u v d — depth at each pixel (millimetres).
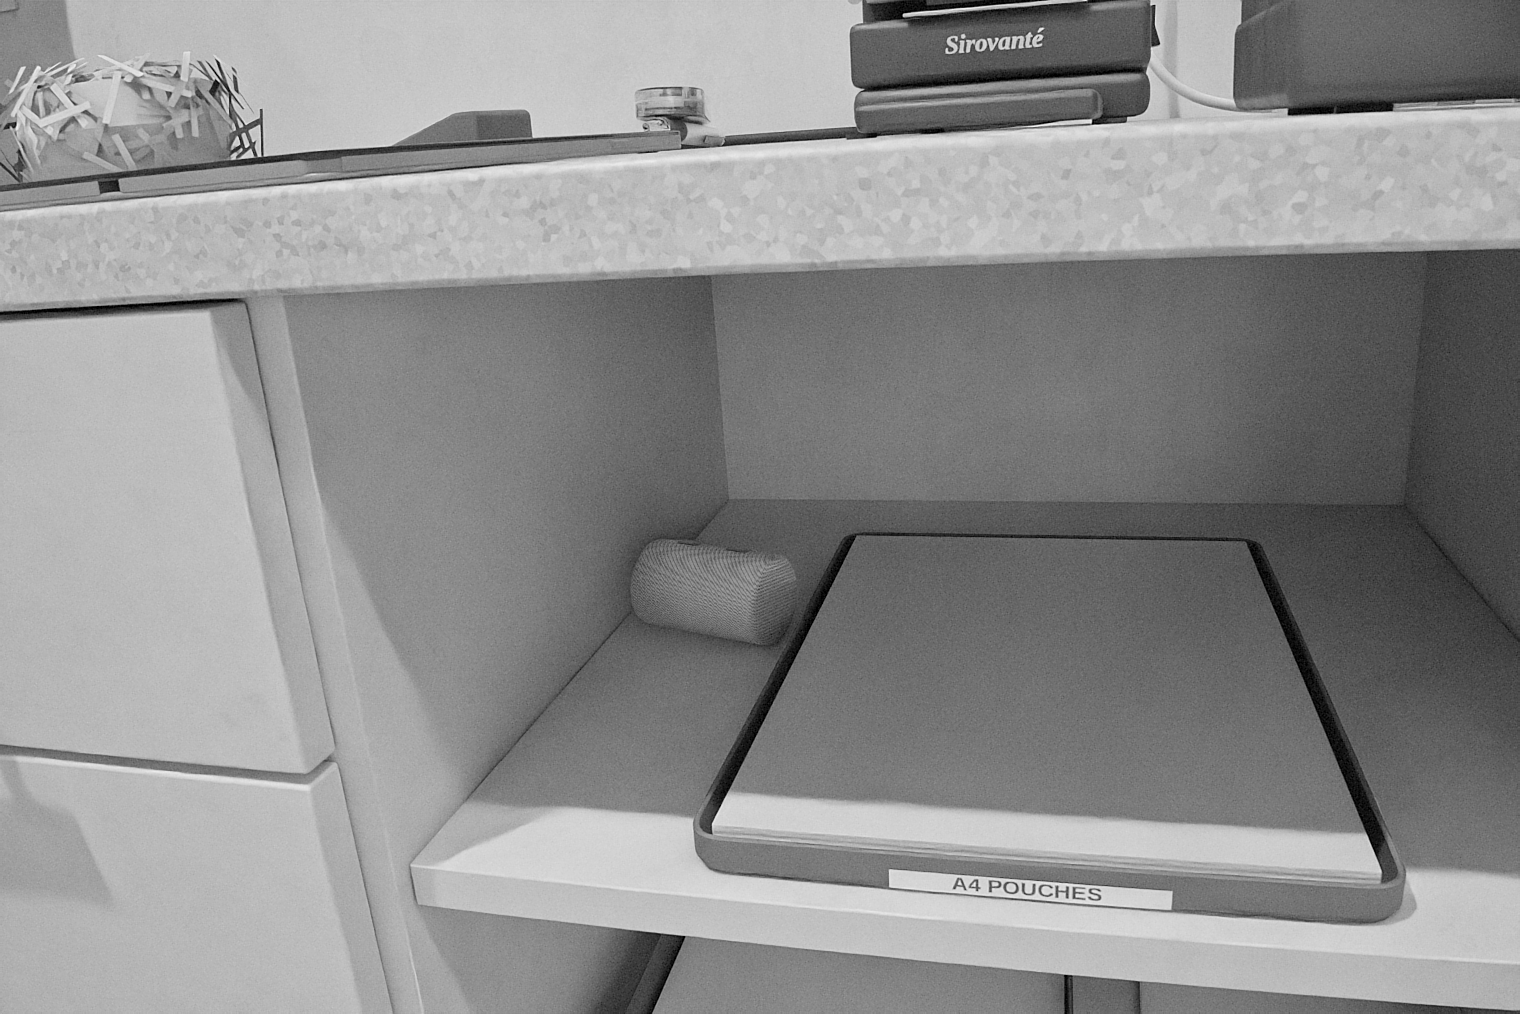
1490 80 266
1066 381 742
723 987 615
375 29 807
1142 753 426
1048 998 589
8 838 427
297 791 382
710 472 779
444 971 444
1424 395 672
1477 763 429
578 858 415
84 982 443
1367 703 480
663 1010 601
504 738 493
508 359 493
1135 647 511
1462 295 606
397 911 415
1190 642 512
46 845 423
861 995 601
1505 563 543
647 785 460
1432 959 333
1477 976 331
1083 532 705
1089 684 481
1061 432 753
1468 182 243
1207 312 707
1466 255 599
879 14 489
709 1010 599
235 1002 424
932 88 468
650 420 665
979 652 518
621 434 621
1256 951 346
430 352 432
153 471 355
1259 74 318
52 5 863
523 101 798
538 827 436
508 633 496
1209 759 418
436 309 435
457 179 299
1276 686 467
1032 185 265
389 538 406
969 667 504
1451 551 622
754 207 282
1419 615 558
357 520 387
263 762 381
